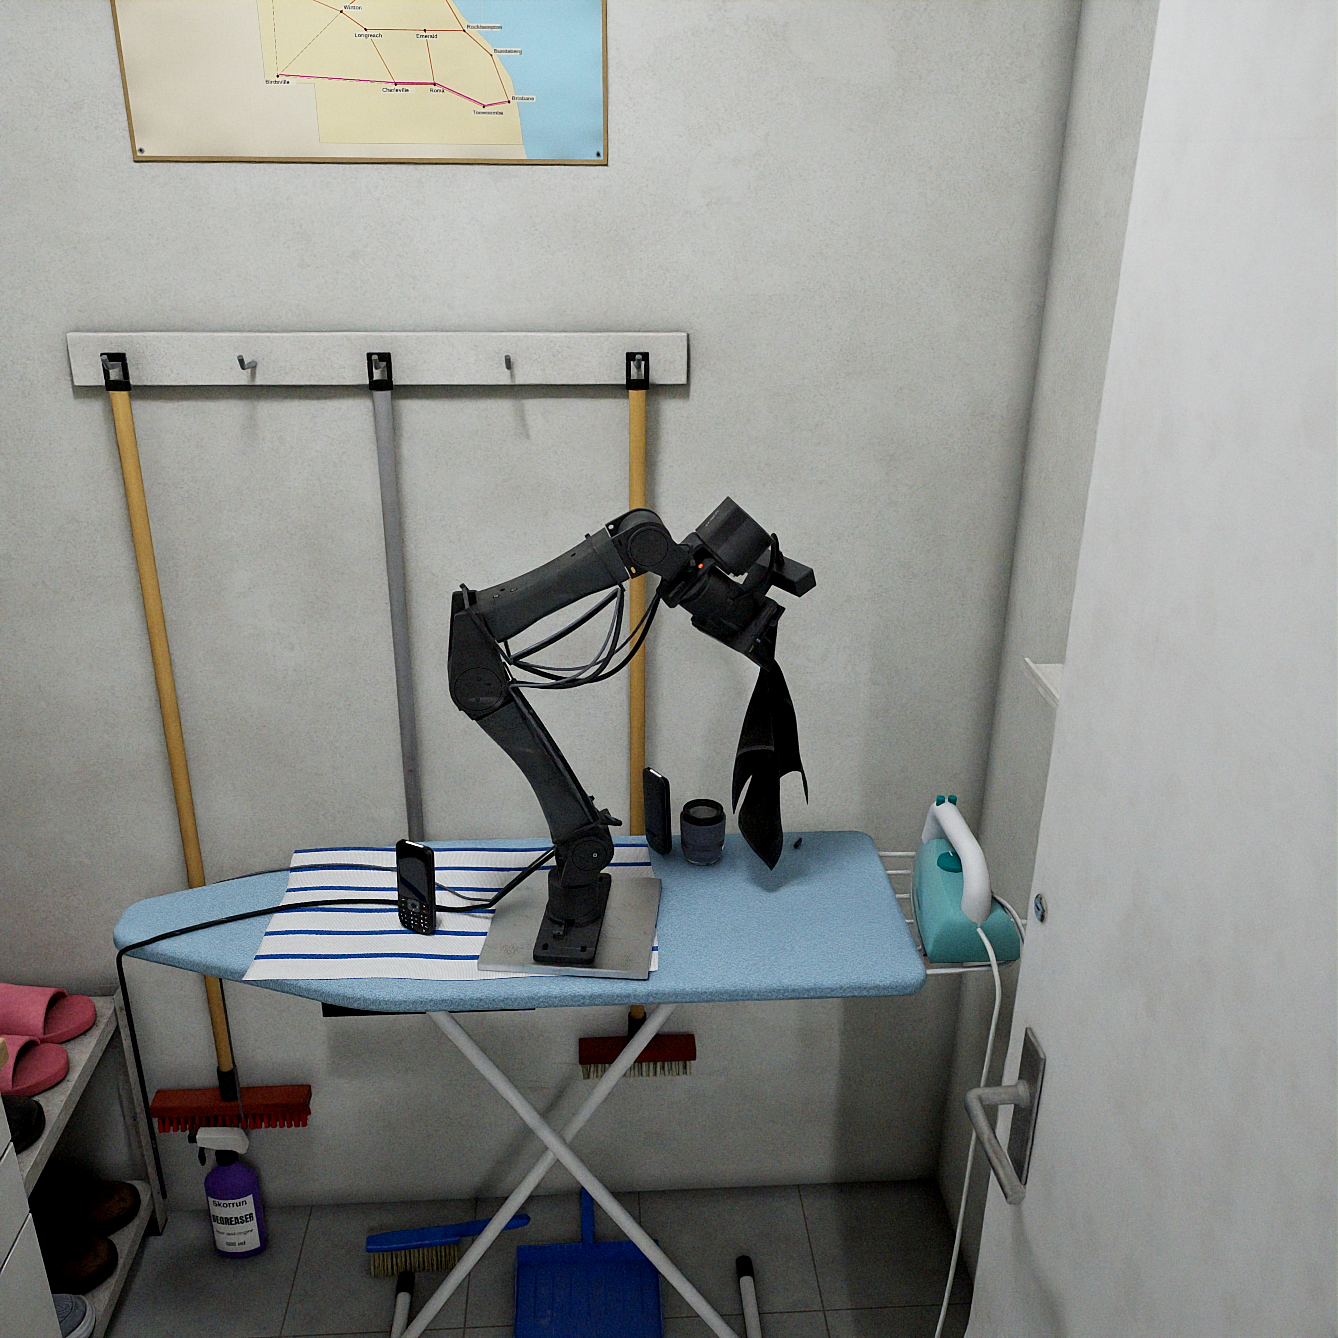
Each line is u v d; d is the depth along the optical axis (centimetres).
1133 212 91.0
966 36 162.5
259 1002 214.1
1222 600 80.0
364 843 203.3
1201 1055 84.0
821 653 195.3
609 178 166.4
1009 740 194.0
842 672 196.8
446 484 181.1
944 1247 225.0
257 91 159.4
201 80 158.5
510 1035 220.1
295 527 182.2
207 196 164.2
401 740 190.2
